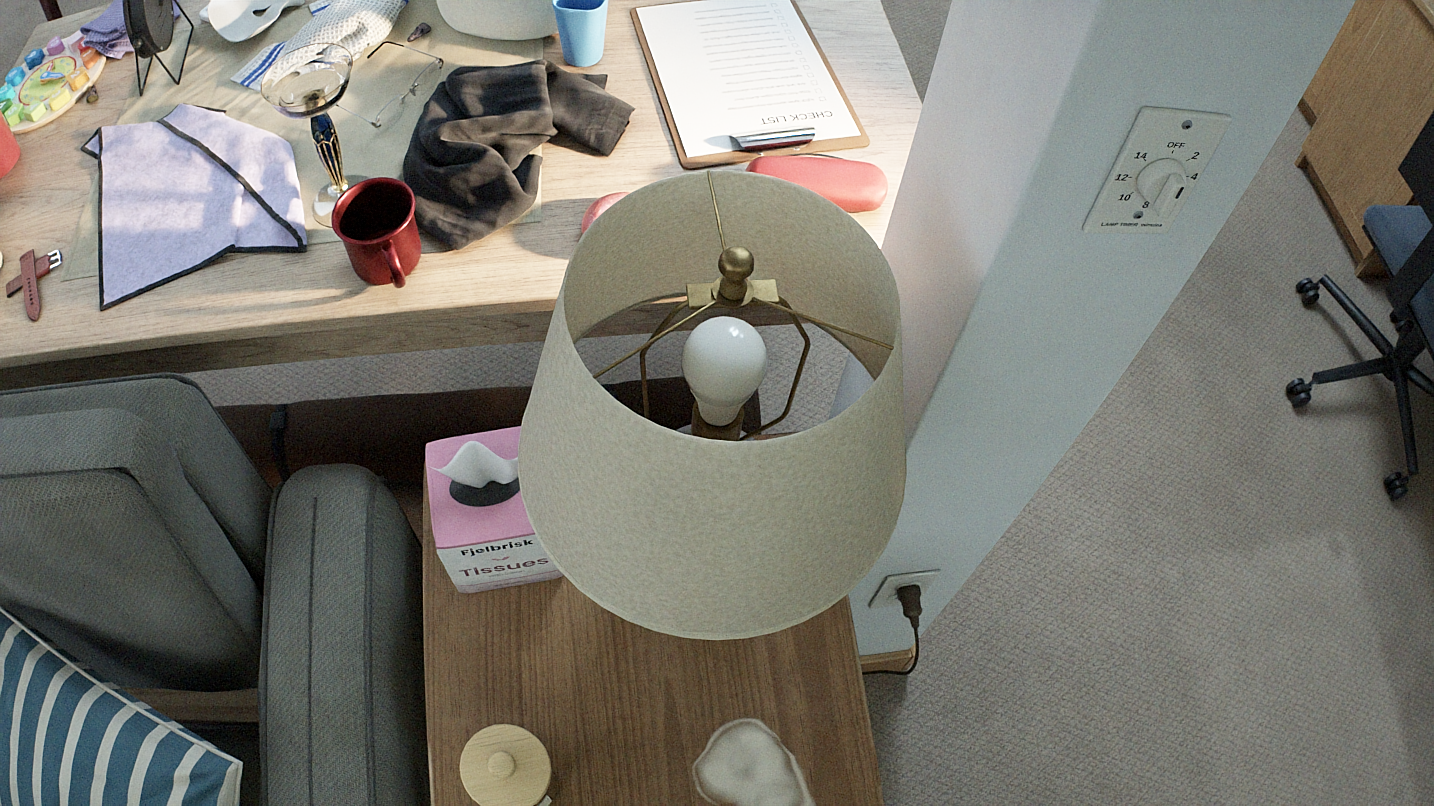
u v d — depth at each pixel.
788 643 0.957
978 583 1.647
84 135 1.059
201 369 1.036
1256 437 1.850
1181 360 1.934
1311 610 1.652
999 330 0.710
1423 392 1.967
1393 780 1.465
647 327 1.101
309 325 0.939
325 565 0.934
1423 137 1.411
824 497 0.606
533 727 0.892
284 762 0.826
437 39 1.165
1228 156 0.557
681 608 0.668
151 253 0.958
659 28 1.191
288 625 0.898
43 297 0.921
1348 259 2.168
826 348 1.871
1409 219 1.658
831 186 1.022
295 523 0.954
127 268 0.945
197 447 0.836
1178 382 1.903
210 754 0.750
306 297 0.944
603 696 0.914
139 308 0.923
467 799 0.848
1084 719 1.528
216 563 0.872
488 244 0.994
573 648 0.937
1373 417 1.909
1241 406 1.887
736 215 0.708
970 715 1.524
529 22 1.131
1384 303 2.104
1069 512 1.730
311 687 0.867
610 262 0.716
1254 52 0.475
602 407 0.563
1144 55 0.477
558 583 0.970
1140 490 1.764
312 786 0.816
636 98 1.123
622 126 1.074
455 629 0.935
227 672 0.955
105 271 0.941
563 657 0.931
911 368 0.833
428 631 0.931
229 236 0.964
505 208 0.995
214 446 0.881
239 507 0.938
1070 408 0.838
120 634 0.868
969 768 1.477
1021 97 0.557
